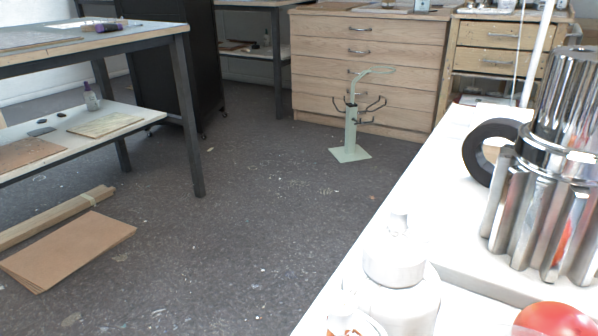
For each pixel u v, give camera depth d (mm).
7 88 3191
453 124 721
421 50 2137
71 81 3632
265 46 3129
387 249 247
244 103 3166
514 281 336
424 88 2214
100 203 1846
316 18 2372
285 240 1571
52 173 2129
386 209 470
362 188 1926
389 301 247
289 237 1588
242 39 3564
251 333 1175
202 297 1307
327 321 183
